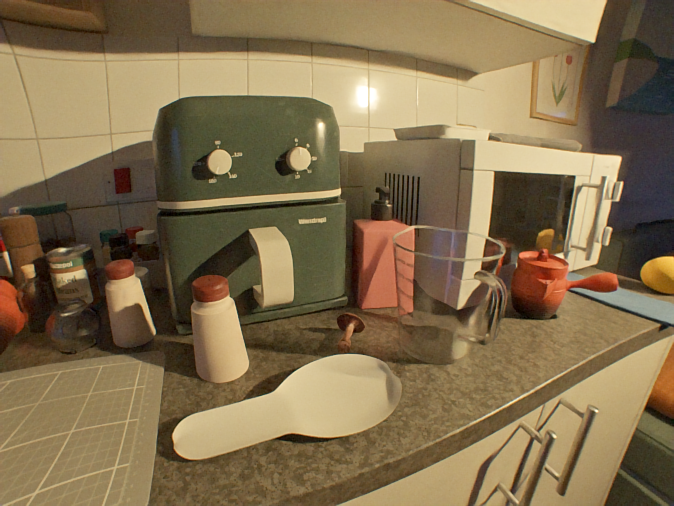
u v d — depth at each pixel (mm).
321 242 432
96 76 531
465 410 272
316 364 321
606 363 352
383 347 386
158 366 334
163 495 191
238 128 353
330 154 412
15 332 339
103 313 455
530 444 388
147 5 534
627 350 370
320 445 243
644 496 714
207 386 313
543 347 357
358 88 734
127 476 200
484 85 873
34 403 262
